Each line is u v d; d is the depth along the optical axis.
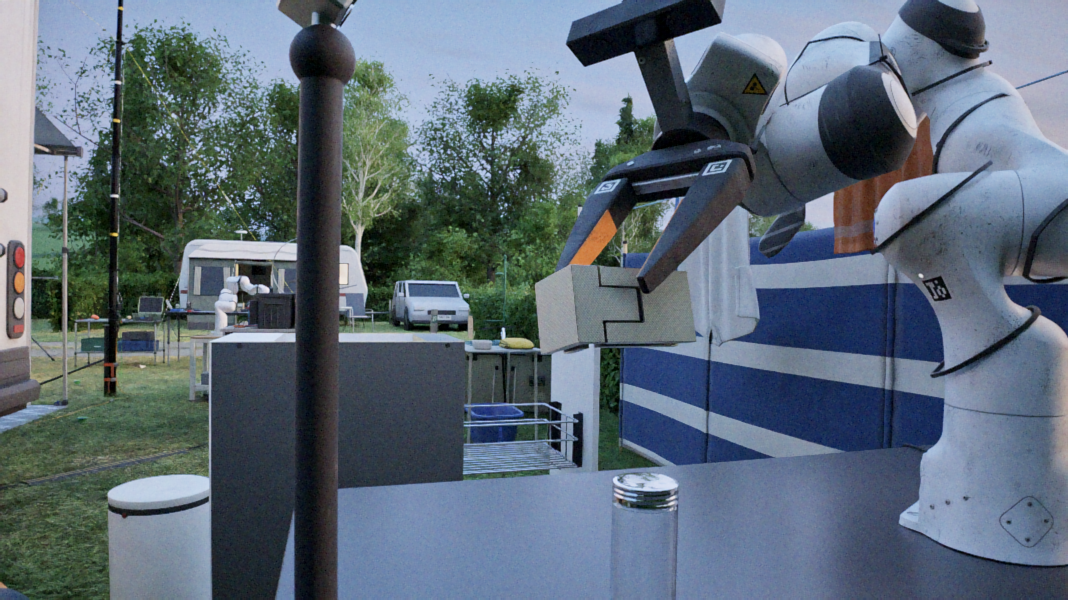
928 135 1.433
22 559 2.165
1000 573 0.563
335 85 0.263
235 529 1.219
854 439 2.134
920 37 0.789
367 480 1.295
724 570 0.572
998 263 0.610
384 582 0.536
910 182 0.661
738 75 0.506
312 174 0.260
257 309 4.082
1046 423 0.590
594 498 0.780
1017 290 1.616
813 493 0.810
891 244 0.660
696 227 0.428
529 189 38.497
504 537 0.646
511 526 0.678
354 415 1.285
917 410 1.909
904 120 0.533
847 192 1.675
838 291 2.206
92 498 2.840
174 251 21.736
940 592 0.526
